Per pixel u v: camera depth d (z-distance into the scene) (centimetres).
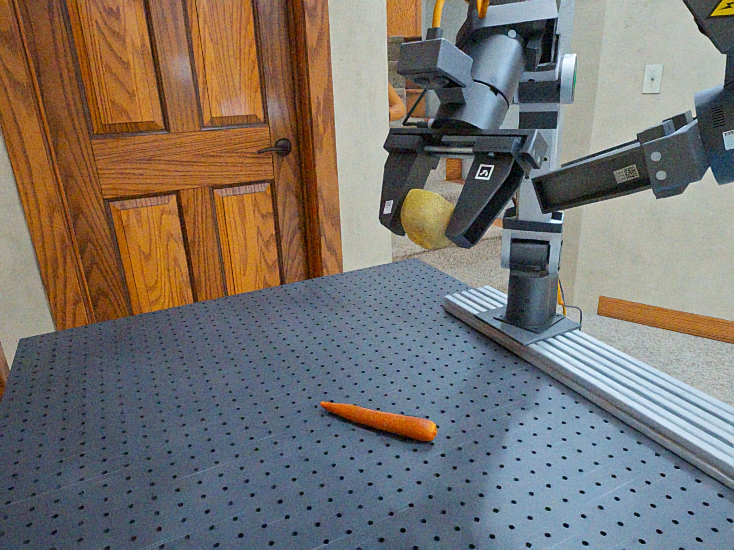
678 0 204.5
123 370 86.8
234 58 175.3
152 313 108.2
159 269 184.9
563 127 251.7
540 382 78.8
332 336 95.5
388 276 123.2
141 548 53.1
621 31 219.0
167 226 181.7
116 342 96.9
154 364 88.3
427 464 63.1
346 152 192.5
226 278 198.1
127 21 158.5
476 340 92.0
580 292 263.7
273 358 88.7
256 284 203.4
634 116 225.7
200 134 177.6
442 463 63.1
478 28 43.2
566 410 72.1
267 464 64.1
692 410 66.2
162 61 165.9
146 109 167.9
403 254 258.3
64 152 161.2
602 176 32.2
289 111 188.9
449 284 117.1
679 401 68.0
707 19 27.7
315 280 122.5
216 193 186.7
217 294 197.4
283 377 82.8
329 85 180.2
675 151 25.7
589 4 226.4
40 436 71.0
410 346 90.8
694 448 60.6
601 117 233.5
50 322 164.2
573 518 54.7
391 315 103.0
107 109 163.0
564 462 62.5
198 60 171.2
